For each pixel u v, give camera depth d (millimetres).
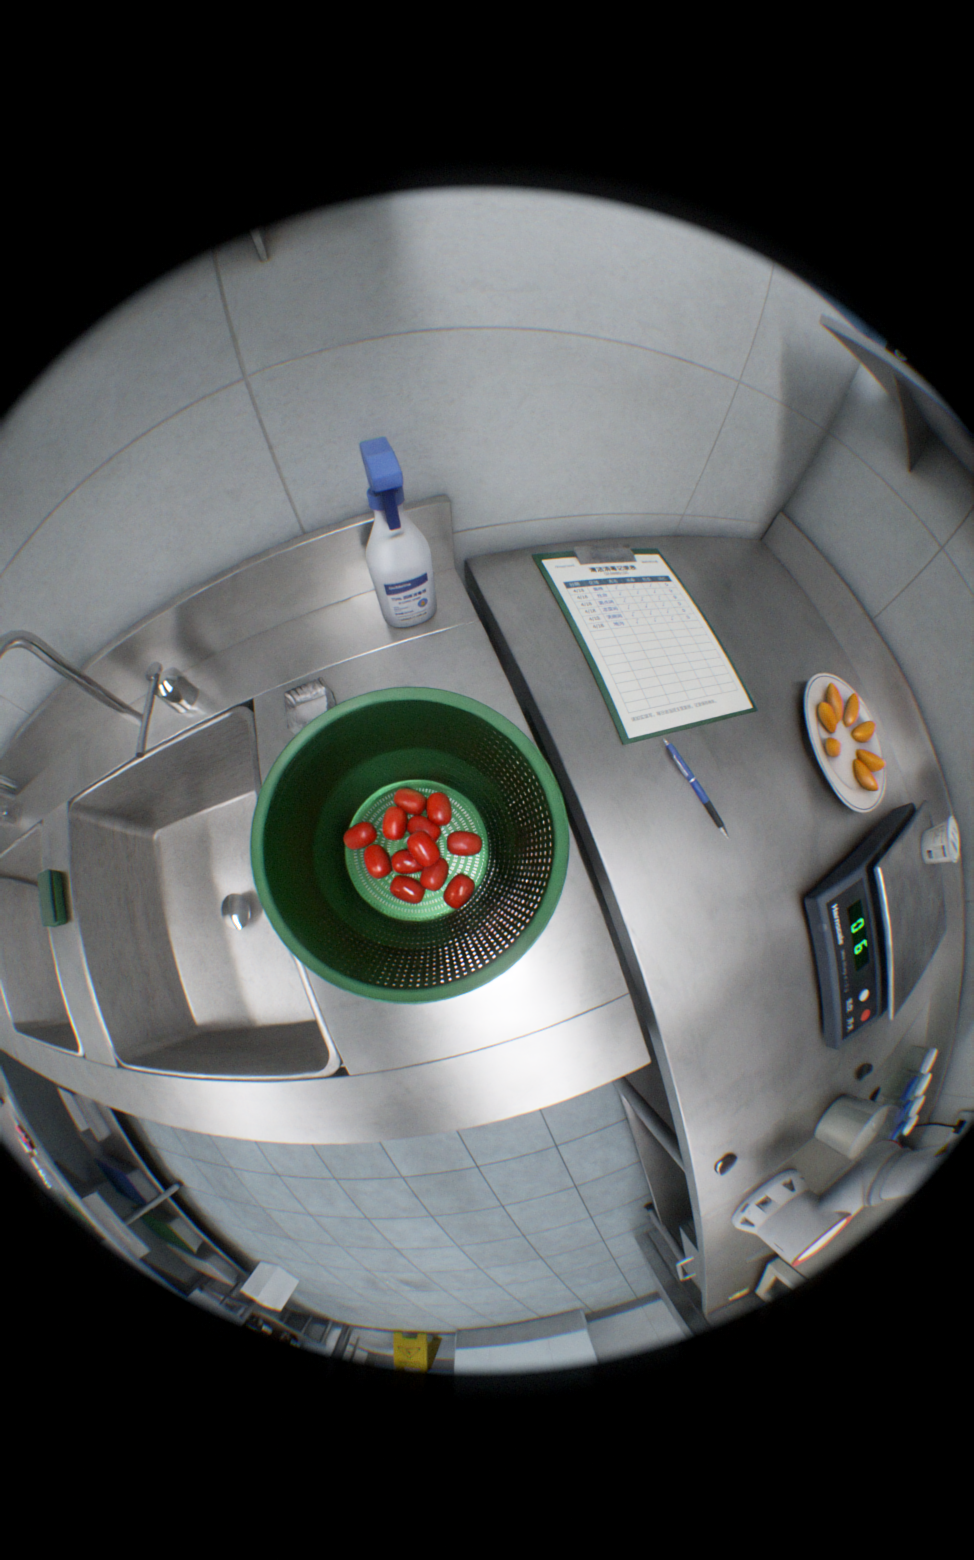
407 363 192
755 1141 244
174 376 91
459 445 313
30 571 145
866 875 291
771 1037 301
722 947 342
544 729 426
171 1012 455
